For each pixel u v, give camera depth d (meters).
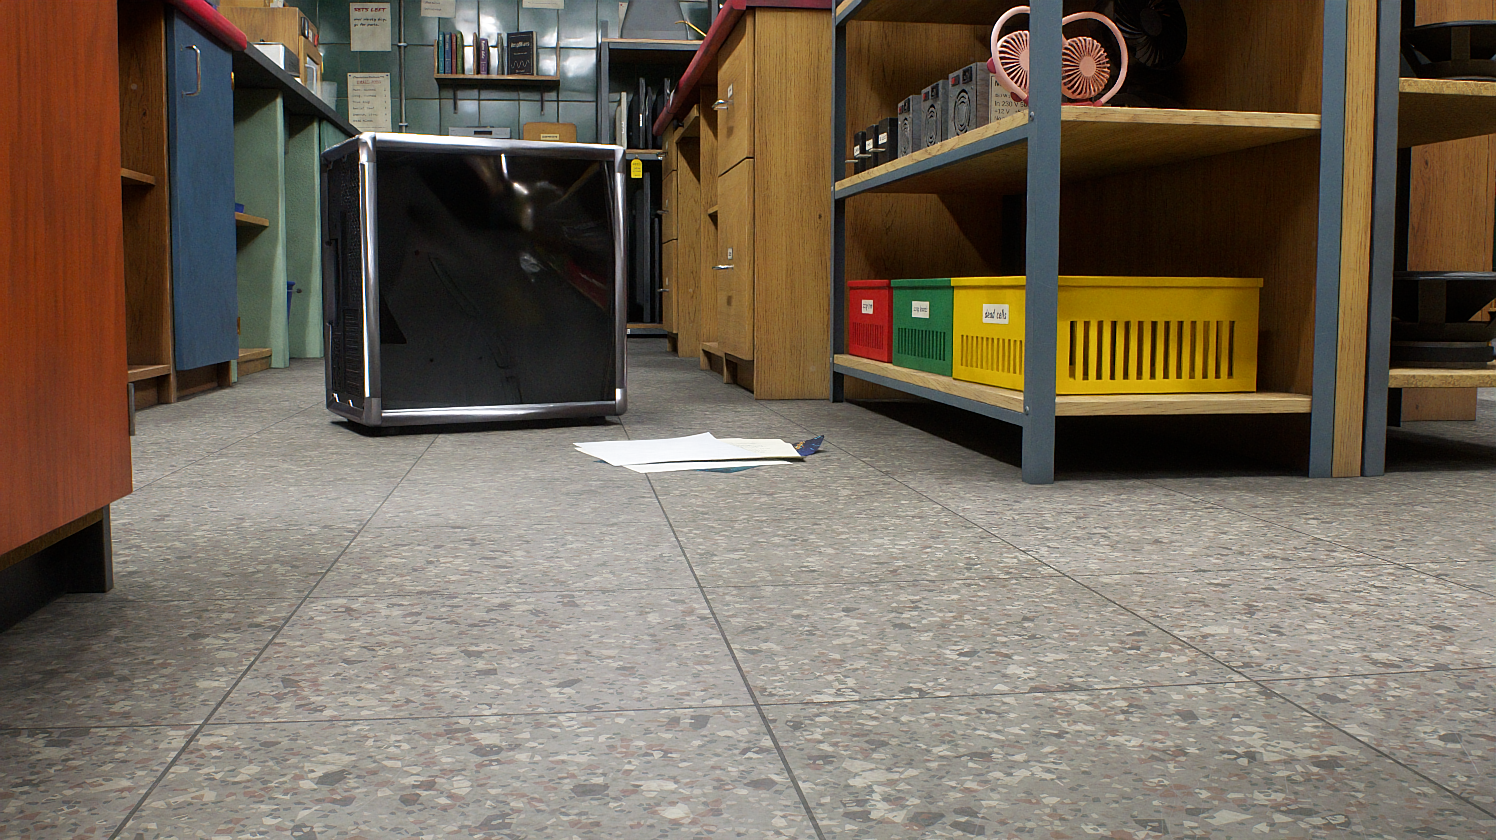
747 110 2.769
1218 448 1.945
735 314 2.972
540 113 6.817
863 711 0.734
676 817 0.584
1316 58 1.670
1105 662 0.829
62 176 0.873
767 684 0.784
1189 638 0.886
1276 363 1.782
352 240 2.150
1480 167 2.356
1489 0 2.329
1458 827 0.565
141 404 2.601
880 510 1.408
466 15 6.724
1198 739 0.684
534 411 2.209
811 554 1.172
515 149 2.156
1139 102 1.754
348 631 0.901
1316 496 1.502
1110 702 0.748
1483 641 0.870
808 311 2.816
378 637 0.886
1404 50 1.790
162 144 2.665
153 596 0.997
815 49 2.766
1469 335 1.778
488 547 1.200
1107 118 1.570
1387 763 0.645
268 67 3.542
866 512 1.395
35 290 0.826
